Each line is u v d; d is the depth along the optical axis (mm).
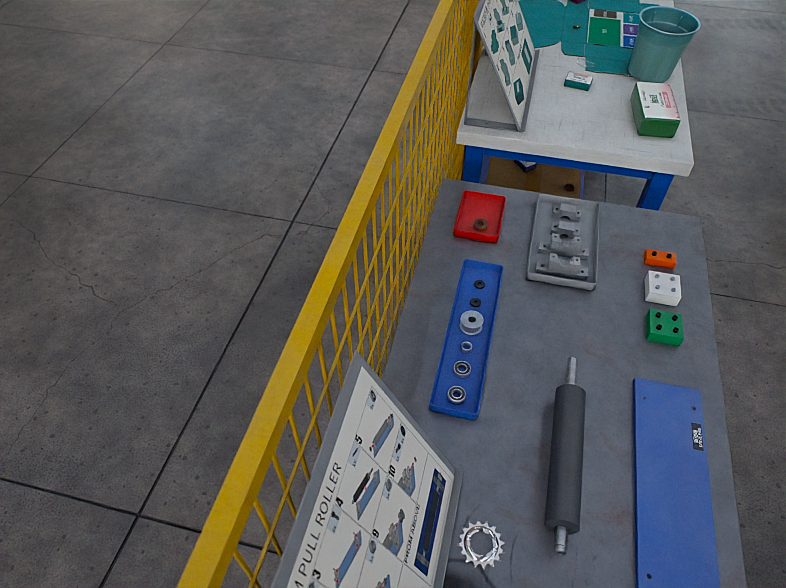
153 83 3239
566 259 1256
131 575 1606
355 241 746
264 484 1769
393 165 2761
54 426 1897
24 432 1884
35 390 1984
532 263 1249
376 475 750
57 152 2838
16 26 3681
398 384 1062
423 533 830
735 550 874
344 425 707
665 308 1172
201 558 489
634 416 1011
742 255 2374
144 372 2028
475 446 983
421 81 992
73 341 2114
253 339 2116
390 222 1017
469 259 1231
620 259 1259
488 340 1119
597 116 1606
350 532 688
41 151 2844
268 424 568
